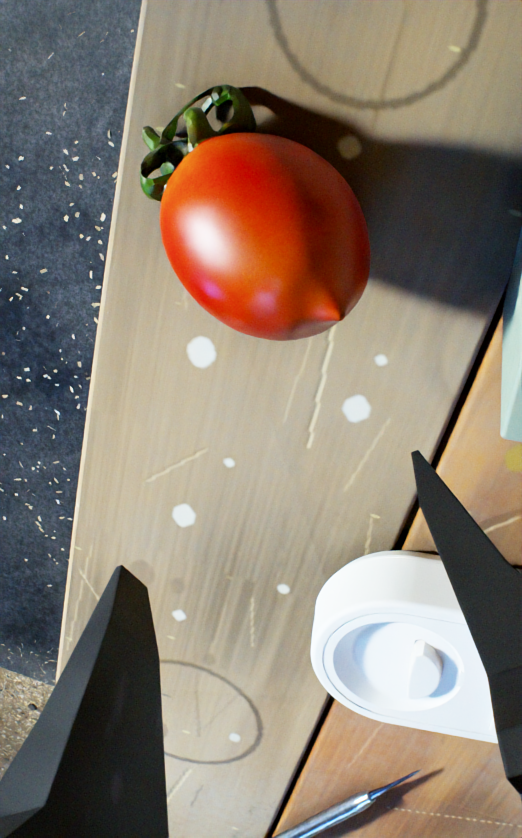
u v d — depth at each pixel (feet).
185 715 1.526
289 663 1.391
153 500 1.265
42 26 3.899
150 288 1.077
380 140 0.918
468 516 0.509
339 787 1.542
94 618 0.611
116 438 1.218
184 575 1.335
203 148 0.835
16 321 4.824
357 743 1.463
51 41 3.929
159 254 1.049
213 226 0.793
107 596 0.623
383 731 1.431
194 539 1.289
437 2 0.831
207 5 0.880
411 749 1.442
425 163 0.920
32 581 5.975
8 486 5.530
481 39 0.841
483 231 0.946
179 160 0.912
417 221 0.957
